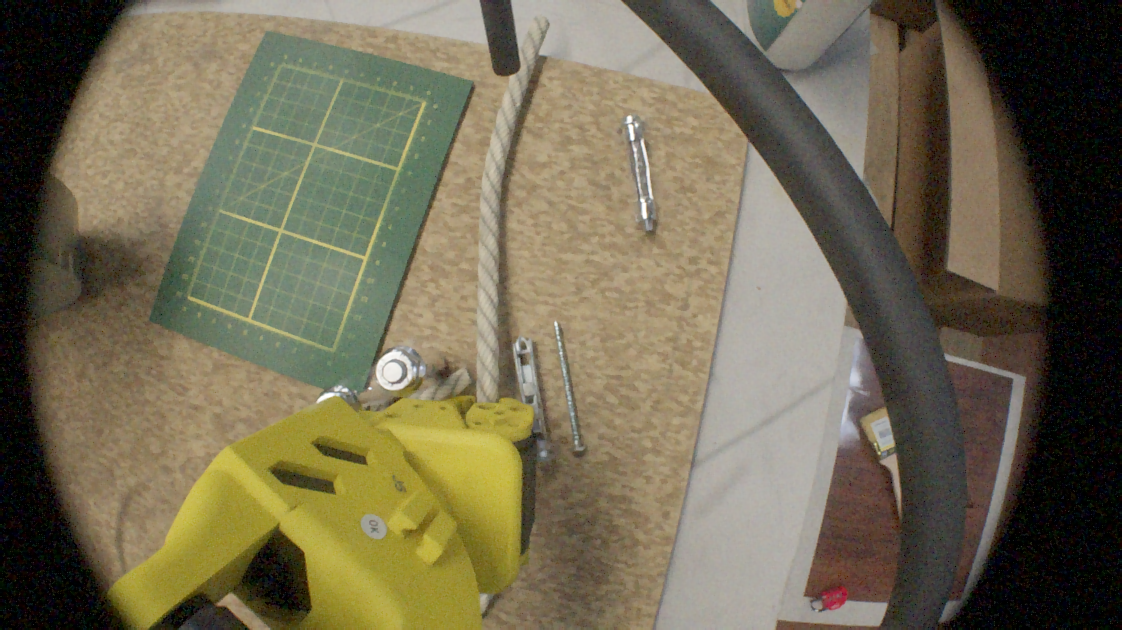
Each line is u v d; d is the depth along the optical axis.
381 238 0.229
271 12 0.262
